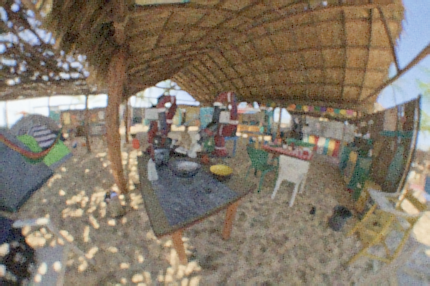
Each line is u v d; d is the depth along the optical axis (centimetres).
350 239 49.7
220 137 137.2
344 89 231.2
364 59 107.8
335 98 286.0
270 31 238.4
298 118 861.1
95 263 30.1
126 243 65.9
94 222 68.7
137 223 96.0
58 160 124.5
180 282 45.8
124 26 66.5
